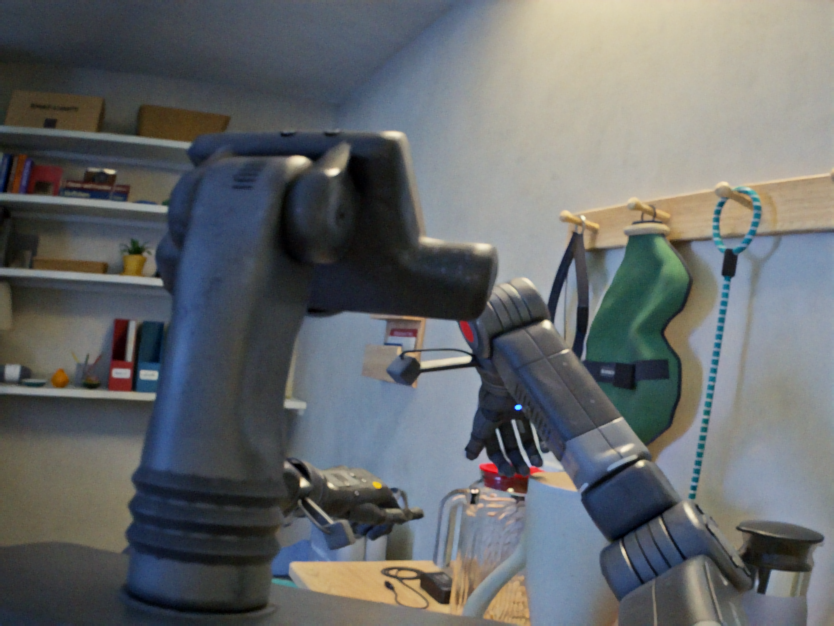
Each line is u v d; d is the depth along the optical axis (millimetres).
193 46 2276
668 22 1135
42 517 2775
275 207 275
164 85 2604
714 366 975
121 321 2757
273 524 298
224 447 278
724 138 1032
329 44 2296
